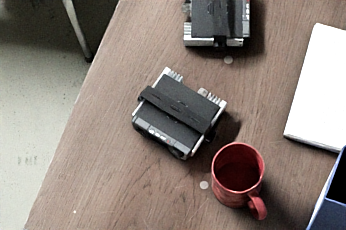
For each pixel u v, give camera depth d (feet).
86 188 4.635
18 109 7.397
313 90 4.688
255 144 4.678
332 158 4.629
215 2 4.759
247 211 4.550
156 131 4.576
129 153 4.694
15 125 7.346
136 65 4.874
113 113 4.779
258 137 4.691
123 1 5.022
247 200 4.446
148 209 4.579
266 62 4.844
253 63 4.846
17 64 7.547
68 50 7.571
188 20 4.958
